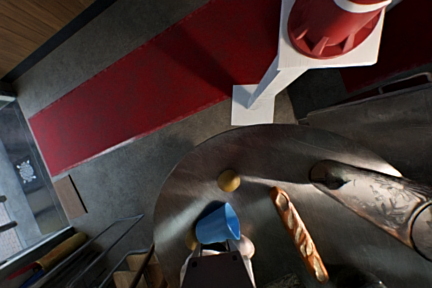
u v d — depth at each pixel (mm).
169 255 333
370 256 243
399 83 622
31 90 1706
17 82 1741
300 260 269
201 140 1316
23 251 1539
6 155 1938
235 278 93
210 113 1270
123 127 1479
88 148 1611
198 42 1220
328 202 248
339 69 1028
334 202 246
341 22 230
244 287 84
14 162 1914
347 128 685
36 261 1356
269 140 257
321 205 251
